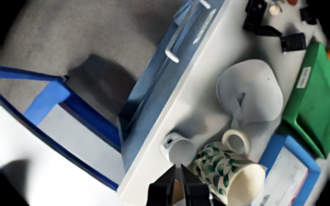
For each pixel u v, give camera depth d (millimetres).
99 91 1075
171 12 1157
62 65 973
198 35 355
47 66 942
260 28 259
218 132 320
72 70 998
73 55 986
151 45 1146
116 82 1104
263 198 400
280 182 418
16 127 254
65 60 974
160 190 148
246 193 258
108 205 334
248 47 315
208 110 304
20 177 265
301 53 383
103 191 326
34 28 876
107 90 1092
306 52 382
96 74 1053
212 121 311
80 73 1018
